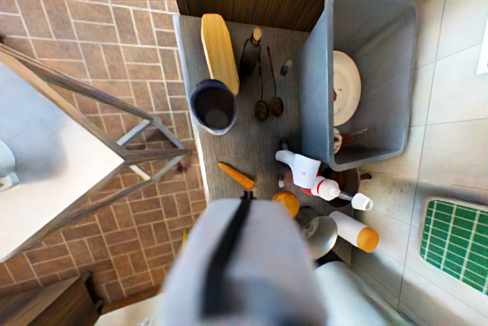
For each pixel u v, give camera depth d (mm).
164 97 1007
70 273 1018
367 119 367
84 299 953
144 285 1190
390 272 399
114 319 1022
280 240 81
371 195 421
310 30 331
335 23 260
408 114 298
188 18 261
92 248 1033
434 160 285
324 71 242
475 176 241
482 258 216
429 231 270
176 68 999
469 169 246
